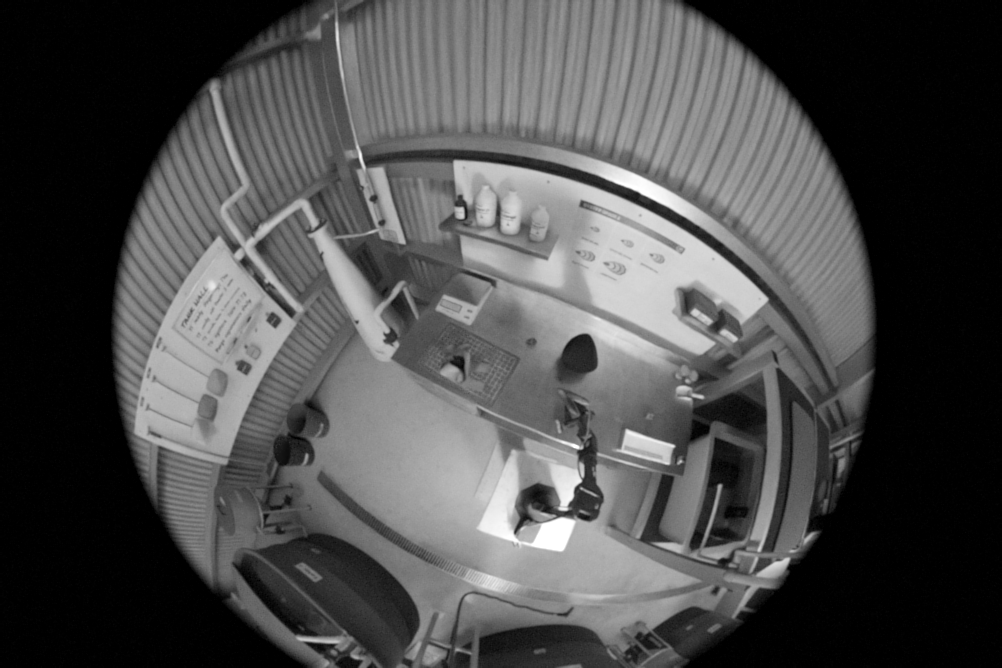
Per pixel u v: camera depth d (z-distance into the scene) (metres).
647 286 0.909
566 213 0.835
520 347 1.125
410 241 1.646
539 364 1.079
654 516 0.940
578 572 1.003
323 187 1.028
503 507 0.766
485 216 0.889
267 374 1.195
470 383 1.017
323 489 1.288
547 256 0.852
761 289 0.529
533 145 0.641
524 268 1.227
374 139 0.911
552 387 1.018
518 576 1.026
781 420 0.325
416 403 1.820
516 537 0.658
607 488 1.429
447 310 1.196
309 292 1.375
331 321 1.828
